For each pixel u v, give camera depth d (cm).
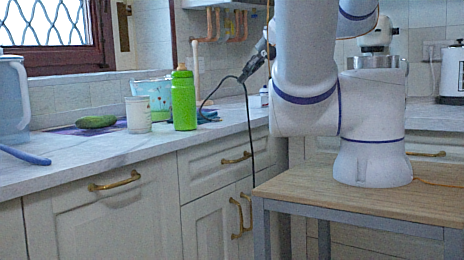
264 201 109.1
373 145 107.4
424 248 146.7
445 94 164.9
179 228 126.2
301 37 88.9
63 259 97.0
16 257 87.7
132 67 217.0
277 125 110.4
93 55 196.6
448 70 163.7
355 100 106.5
